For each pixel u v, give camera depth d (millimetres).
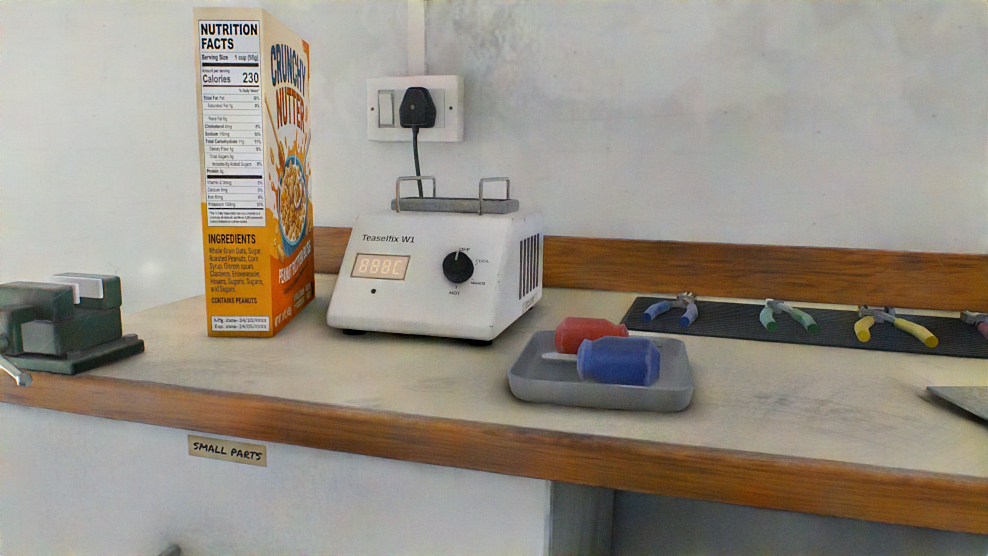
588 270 955
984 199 828
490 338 642
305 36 1040
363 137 1038
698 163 914
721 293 911
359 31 1015
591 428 457
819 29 851
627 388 481
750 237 909
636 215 946
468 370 582
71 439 584
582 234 970
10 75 1205
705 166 912
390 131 991
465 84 984
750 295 901
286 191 728
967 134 823
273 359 606
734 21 876
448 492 492
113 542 588
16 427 600
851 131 858
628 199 945
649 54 910
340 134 1048
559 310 822
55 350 556
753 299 902
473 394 522
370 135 1000
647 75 915
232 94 642
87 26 1145
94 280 582
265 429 500
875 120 849
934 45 819
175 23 1098
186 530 563
